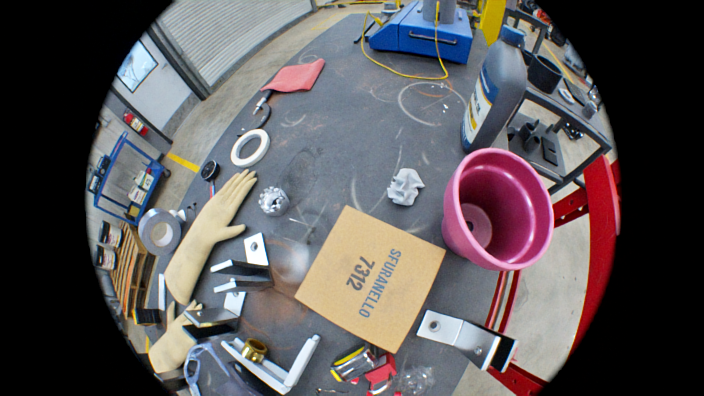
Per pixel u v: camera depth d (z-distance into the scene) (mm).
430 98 396
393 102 404
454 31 354
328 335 244
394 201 308
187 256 290
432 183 314
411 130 364
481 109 233
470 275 247
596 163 280
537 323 732
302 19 3365
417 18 410
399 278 218
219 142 456
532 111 1373
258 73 2338
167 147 2017
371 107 406
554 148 663
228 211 333
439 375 193
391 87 427
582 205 372
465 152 328
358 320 205
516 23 1642
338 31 650
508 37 141
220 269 204
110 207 1267
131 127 1292
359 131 382
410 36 395
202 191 395
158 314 274
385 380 204
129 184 1569
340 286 225
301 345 242
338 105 425
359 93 433
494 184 225
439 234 280
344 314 210
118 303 1034
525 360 643
